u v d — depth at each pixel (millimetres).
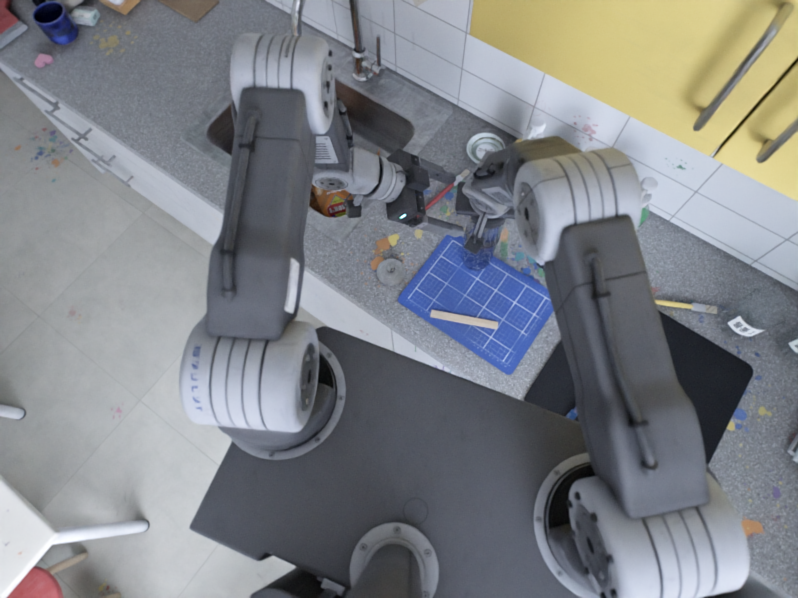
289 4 1409
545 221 410
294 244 460
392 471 543
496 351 1084
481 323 1104
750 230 1071
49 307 2094
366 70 1307
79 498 1834
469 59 1167
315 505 533
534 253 450
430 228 865
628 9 526
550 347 1088
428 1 1106
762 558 941
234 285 431
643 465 373
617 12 536
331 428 558
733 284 1131
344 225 1198
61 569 1624
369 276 1154
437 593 502
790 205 968
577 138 1159
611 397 386
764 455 1004
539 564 510
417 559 495
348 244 1183
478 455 547
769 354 1074
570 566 464
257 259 432
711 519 378
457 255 1165
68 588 1733
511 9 610
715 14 481
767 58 484
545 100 1127
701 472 380
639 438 372
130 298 2102
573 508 449
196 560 1756
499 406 565
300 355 437
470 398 569
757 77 503
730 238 1121
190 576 1739
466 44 1137
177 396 1956
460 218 1202
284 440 498
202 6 1446
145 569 1749
